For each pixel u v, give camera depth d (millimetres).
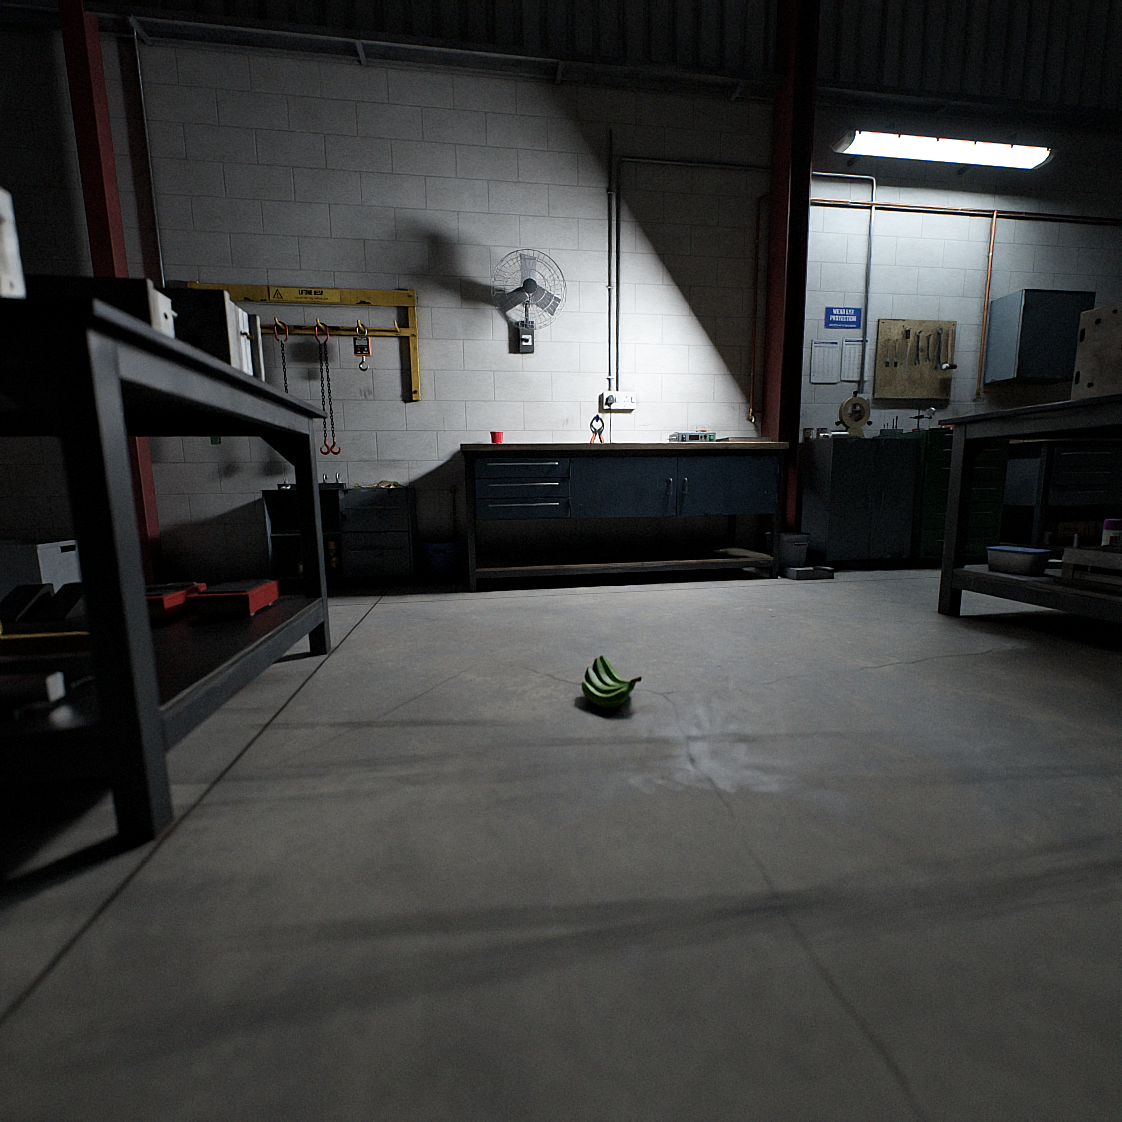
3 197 803
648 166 3415
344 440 3367
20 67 2862
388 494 3117
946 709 1359
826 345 3757
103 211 2866
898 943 675
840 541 3472
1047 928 694
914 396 3898
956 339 3905
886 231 3712
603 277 3468
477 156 3258
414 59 3122
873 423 3898
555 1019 586
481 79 3203
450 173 3248
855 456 3405
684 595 2798
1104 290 4033
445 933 701
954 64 3653
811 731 1251
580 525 3673
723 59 3434
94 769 865
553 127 3300
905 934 688
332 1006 605
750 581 3163
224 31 2928
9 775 847
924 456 3443
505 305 3160
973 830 889
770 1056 544
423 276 3305
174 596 1584
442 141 3217
